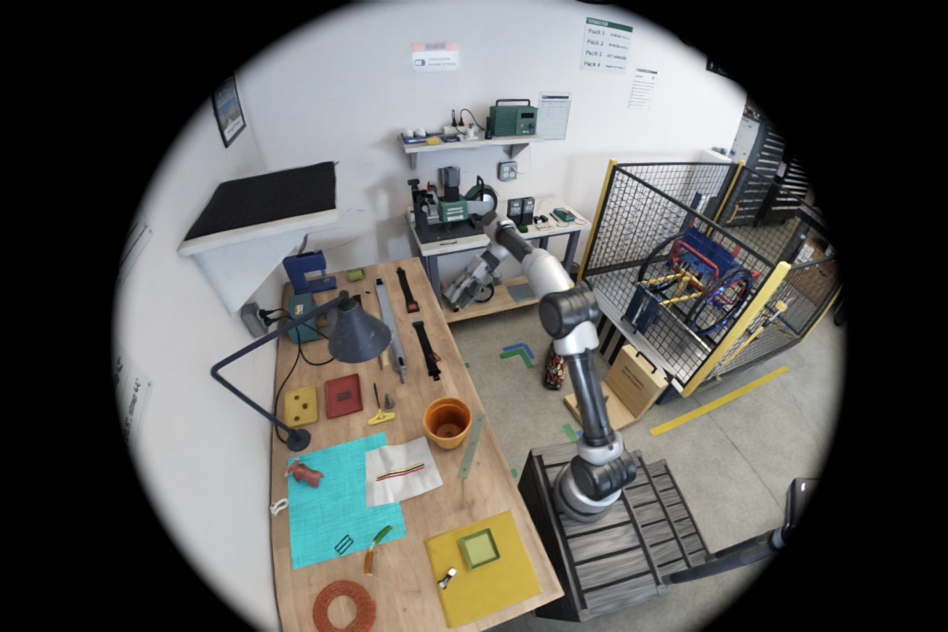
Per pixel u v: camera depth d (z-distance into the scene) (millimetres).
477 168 2024
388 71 1477
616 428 1970
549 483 965
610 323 2233
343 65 1386
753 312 1350
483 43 1511
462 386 1154
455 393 1133
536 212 2132
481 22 1428
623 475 747
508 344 2514
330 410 1072
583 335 695
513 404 2140
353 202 1910
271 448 987
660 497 1143
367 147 1715
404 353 1257
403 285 1553
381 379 1169
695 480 1782
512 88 1731
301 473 860
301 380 1157
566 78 1772
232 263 830
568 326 685
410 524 839
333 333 730
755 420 2054
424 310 1433
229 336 896
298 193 872
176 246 691
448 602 713
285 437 999
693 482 1775
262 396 1027
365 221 2023
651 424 2047
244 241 803
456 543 808
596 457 736
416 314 1414
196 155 827
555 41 1595
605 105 1967
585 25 1556
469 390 1143
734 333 1470
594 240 2355
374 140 1701
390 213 2044
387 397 1044
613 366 2075
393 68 1474
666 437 1981
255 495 800
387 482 895
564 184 2320
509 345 2507
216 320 838
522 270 795
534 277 748
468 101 1713
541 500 979
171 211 678
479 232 1903
